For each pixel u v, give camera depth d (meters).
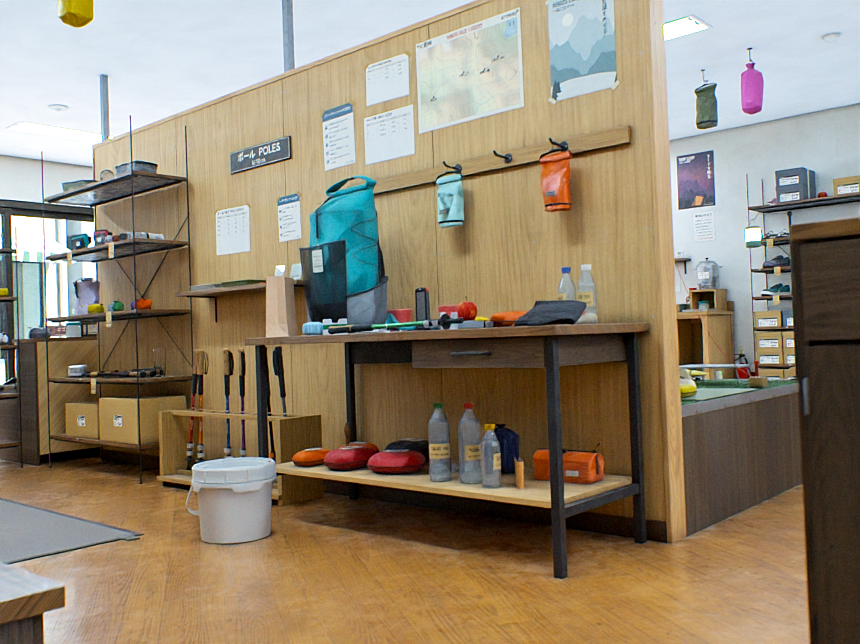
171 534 3.190
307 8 4.478
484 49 3.297
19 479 4.698
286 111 4.127
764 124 7.351
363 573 2.564
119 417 4.576
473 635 2.001
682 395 3.156
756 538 2.812
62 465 5.203
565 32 3.048
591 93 2.980
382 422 3.698
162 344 4.914
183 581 2.549
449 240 3.429
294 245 4.095
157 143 4.932
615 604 2.189
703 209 7.729
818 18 4.900
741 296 7.500
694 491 2.926
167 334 4.876
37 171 7.775
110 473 4.798
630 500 2.891
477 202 3.330
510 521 3.200
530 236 3.161
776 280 7.294
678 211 7.893
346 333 3.239
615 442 2.928
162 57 5.155
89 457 5.539
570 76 3.035
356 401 3.809
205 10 4.455
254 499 3.036
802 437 1.177
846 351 1.136
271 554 2.834
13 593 0.864
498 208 3.260
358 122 3.784
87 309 4.920
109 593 2.452
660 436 2.814
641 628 2.007
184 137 4.738
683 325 7.653
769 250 7.332
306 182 4.030
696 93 5.880
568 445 3.057
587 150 2.971
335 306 3.296
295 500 3.719
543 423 3.129
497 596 2.292
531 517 3.159
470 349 2.659
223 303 4.498
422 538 2.982
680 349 7.586
